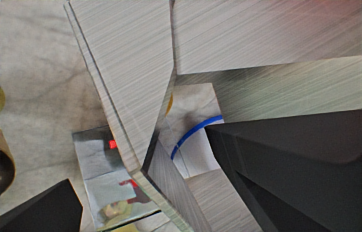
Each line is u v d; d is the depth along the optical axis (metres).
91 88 0.234
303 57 0.065
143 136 0.061
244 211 0.201
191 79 0.075
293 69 0.067
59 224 0.070
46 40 0.197
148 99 0.067
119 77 0.076
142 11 0.094
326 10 0.073
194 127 0.313
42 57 0.203
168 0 0.094
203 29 0.083
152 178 0.062
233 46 0.075
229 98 0.147
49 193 0.070
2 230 0.052
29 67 0.203
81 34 0.096
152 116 0.063
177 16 0.092
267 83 0.134
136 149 0.059
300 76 0.128
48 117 0.234
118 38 0.088
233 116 0.158
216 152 0.079
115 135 0.063
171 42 0.079
